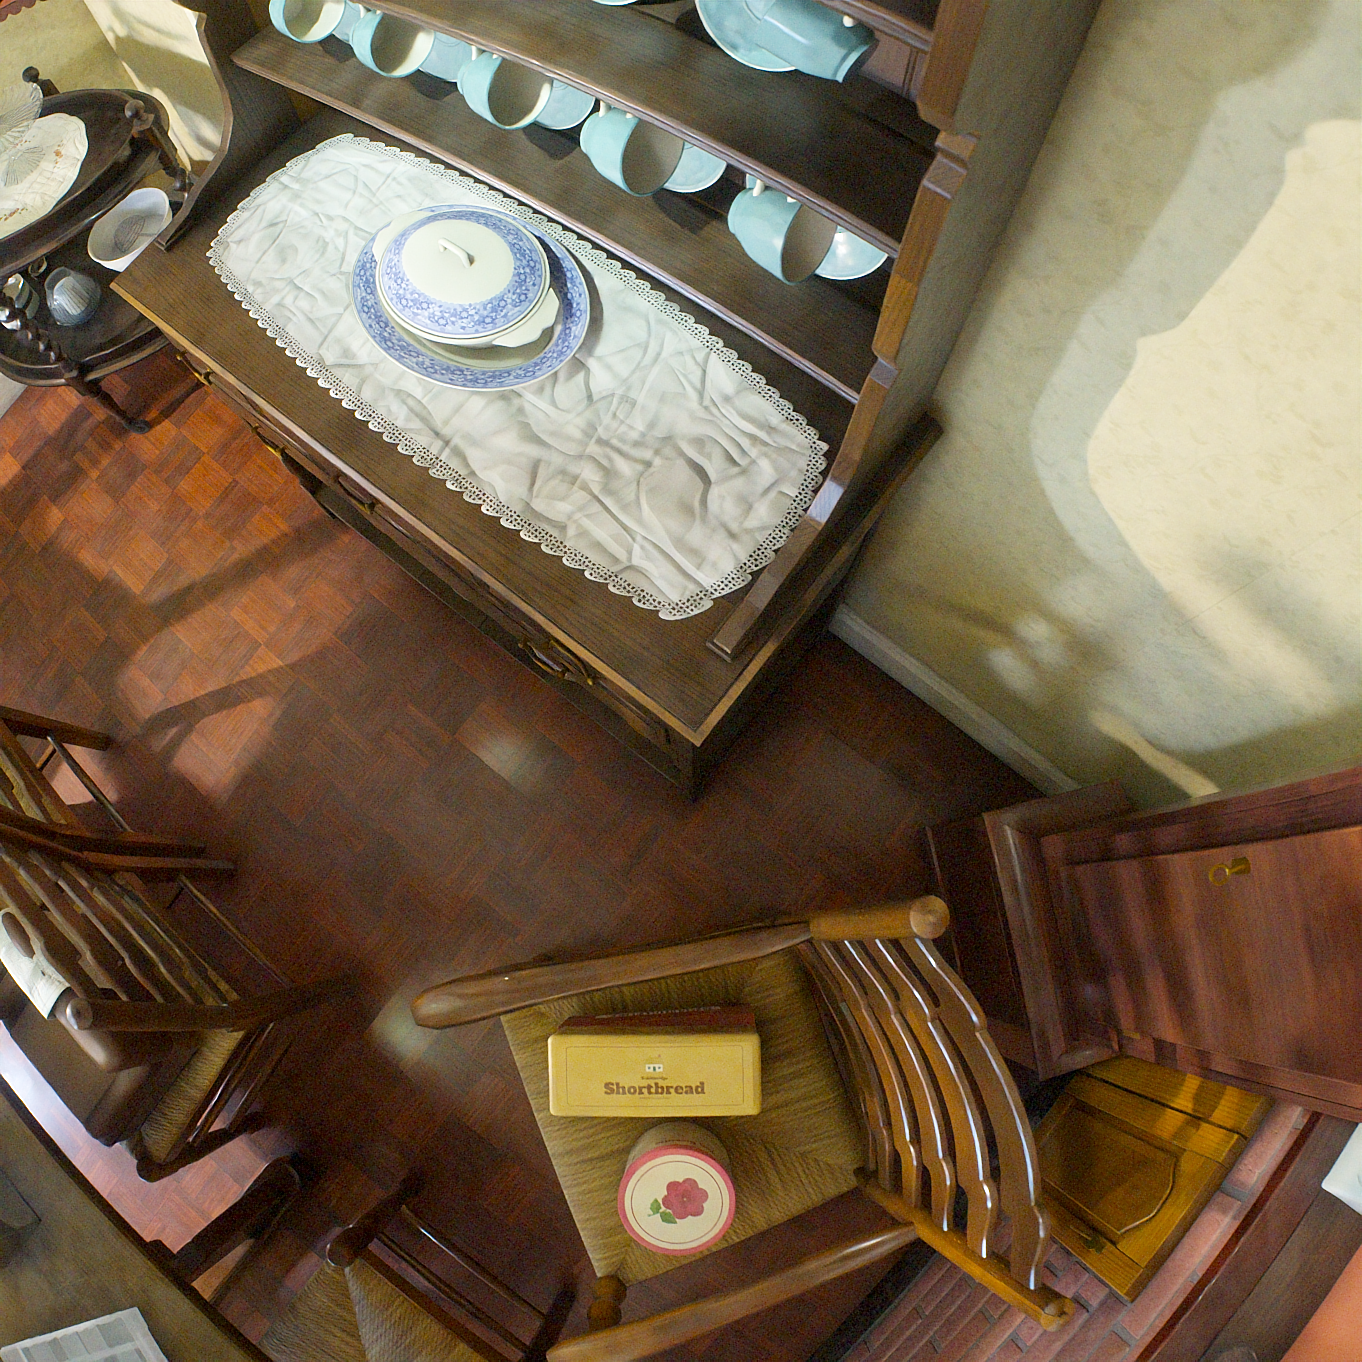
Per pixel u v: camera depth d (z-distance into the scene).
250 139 1.070
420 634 1.887
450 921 1.766
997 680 1.558
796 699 1.852
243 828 1.804
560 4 0.653
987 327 0.853
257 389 1.034
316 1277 1.210
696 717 0.946
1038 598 1.233
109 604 1.911
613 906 1.771
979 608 1.383
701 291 0.826
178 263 1.083
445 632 1.887
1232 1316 0.788
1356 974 0.599
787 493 0.994
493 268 0.951
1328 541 0.738
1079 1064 1.296
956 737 1.834
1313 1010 0.661
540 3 0.654
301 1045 1.712
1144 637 1.118
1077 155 0.600
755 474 1.000
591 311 1.047
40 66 1.434
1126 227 0.629
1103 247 0.664
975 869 1.495
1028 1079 1.689
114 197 1.327
